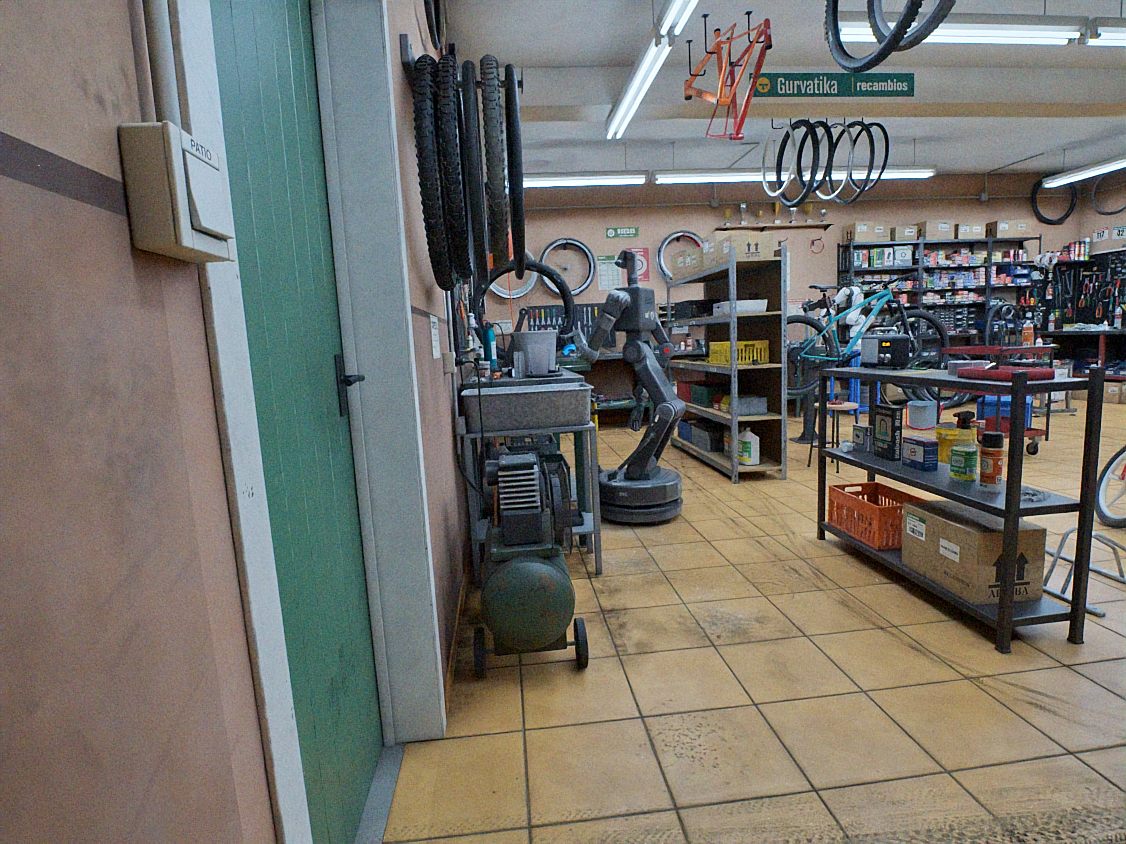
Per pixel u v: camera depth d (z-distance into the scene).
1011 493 1.812
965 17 3.072
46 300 0.306
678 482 3.405
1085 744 1.454
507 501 1.845
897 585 2.426
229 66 0.902
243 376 0.520
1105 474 3.107
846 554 2.794
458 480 2.686
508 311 7.275
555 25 3.542
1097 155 6.932
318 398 1.246
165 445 0.407
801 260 7.540
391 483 1.519
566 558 2.937
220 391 0.480
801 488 3.989
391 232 1.437
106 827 0.322
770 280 4.283
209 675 0.444
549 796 1.397
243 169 0.934
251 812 0.494
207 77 0.483
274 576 0.559
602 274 7.322
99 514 0.336
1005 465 4.302
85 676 0.316
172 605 0.403
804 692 1.746
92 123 0.349
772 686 1.785
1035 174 7.687
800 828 1.264
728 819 1.300
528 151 5.893
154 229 0.381
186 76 0.449
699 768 1.462
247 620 0.507
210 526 0.462
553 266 7.254
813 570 2.628
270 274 1.023
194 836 0.407
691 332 7.528
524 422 2.604
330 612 1.231
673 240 7.351
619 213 7.245
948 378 2.087
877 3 2.649
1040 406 6.290
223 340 0.487
